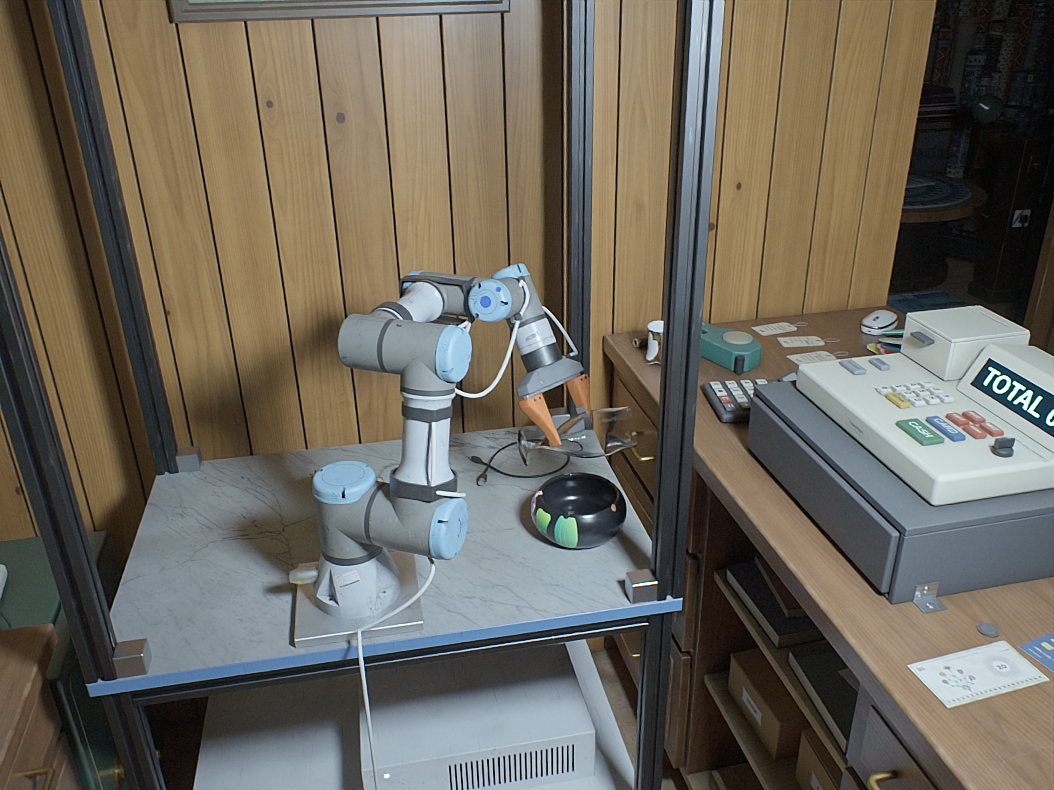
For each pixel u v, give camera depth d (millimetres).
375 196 1731
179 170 1633
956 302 4493
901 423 1213
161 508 1614
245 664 1259
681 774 2005
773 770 1545
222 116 1611
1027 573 1164
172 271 1706
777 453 1377
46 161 1578
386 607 1330
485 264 1838
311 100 1632
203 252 1704
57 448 1097
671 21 1714
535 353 1434
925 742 948
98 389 1771
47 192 1600
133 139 1594
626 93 1753
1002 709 975
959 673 1022
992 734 945
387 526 1230
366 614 1312
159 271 1701
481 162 1748
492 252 1830
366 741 1657
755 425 1442
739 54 1770
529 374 1434
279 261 1765
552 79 1711
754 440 1452
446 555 1225
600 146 1787
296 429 1901
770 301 2024
